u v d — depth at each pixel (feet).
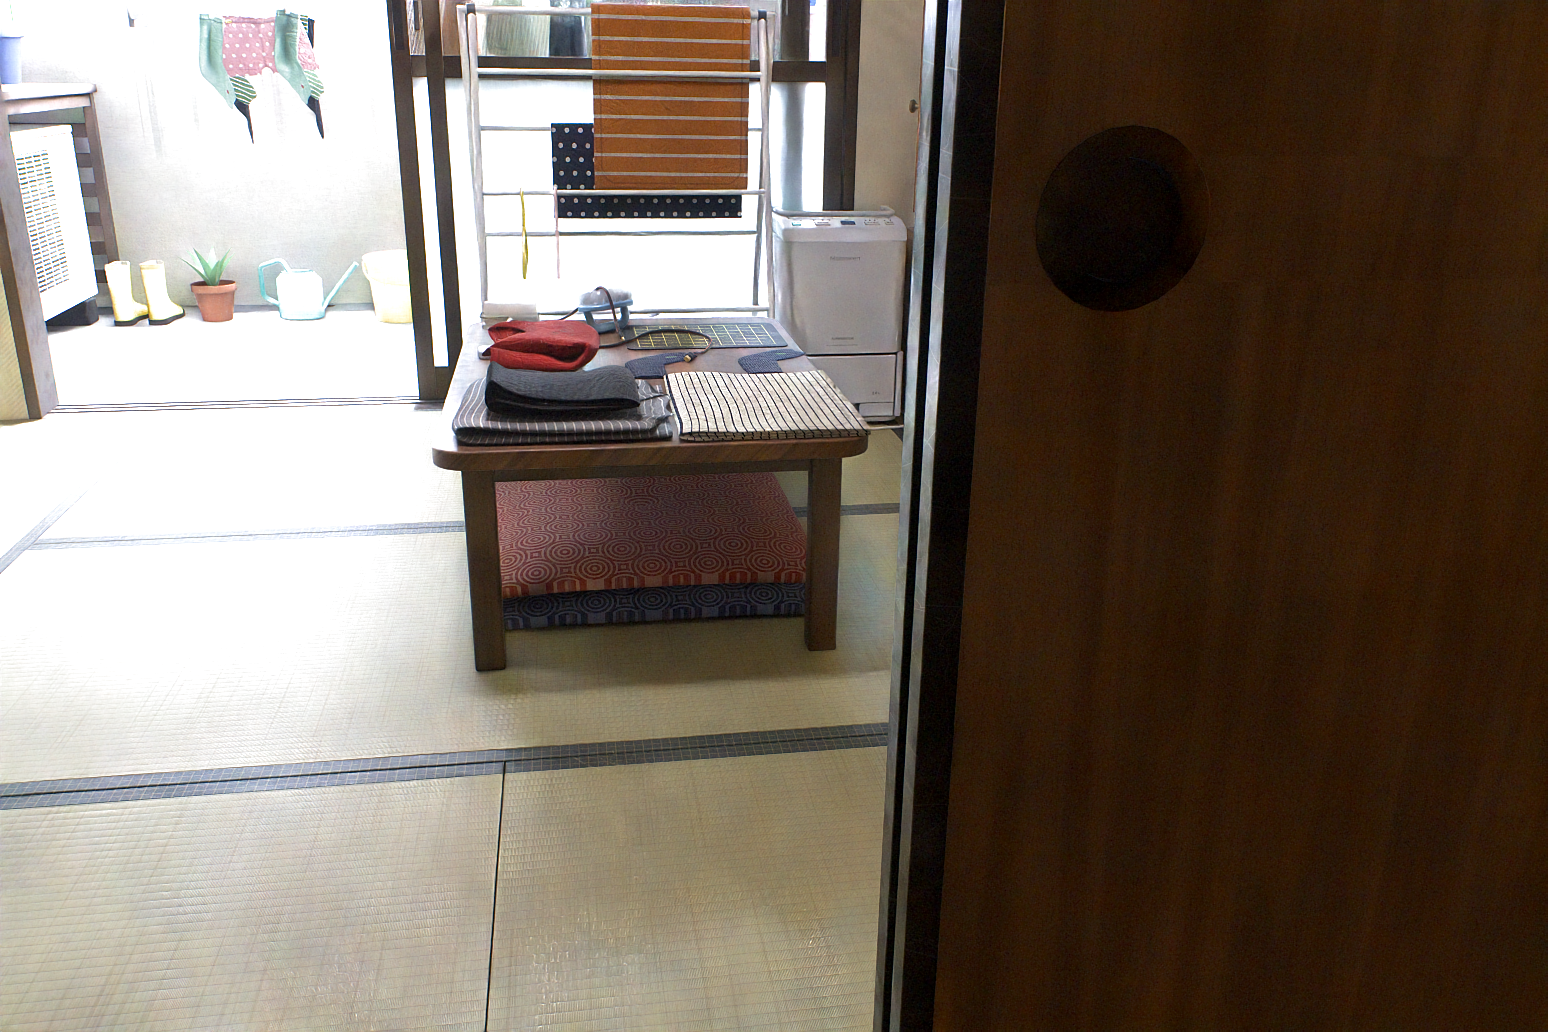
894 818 2.103
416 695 5.861
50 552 7.441
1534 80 1.735
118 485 8.590
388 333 13.304
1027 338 1.742
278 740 5.463
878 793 5.140
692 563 6.583
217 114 13.920
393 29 9.726
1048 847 2.043
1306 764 2.071
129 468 8.938
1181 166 1.691
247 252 14.453
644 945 4.243
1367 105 1.708
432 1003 3.971
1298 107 1.694
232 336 13.054
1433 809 2.148
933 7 1.693
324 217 14.459
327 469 8.983
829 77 10.253
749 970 4.135
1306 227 1.754
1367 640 2.007
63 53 13.480
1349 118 1.710
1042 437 1.796
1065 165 1.665
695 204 9.515
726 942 4.264
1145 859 2.084
